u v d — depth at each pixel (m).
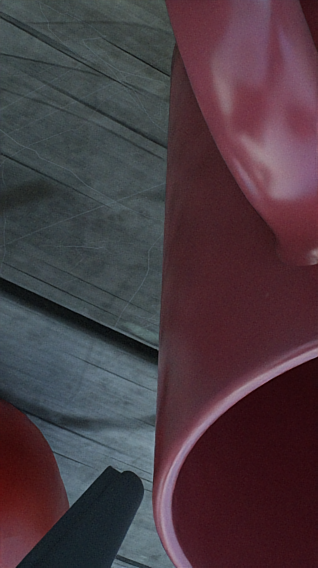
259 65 0.126
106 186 0.246
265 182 0.132
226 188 0.163
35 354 0.285
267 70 0.126
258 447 0.200
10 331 0.279
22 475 0.261
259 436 0.202
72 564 0.076
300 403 0.213
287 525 0.193
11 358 0.286
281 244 0.143
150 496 0.326
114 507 0.081
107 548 0.078
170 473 0.151
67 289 0.269
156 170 0.243
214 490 0.184
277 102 0.127
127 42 0.221
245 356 0.139
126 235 0.256
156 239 0.257
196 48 0.128
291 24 0.125
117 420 0.302
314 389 0.217
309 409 0.213
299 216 0.136
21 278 0.267
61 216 0.253
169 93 0.229
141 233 0.255
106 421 0.302
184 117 0.191
